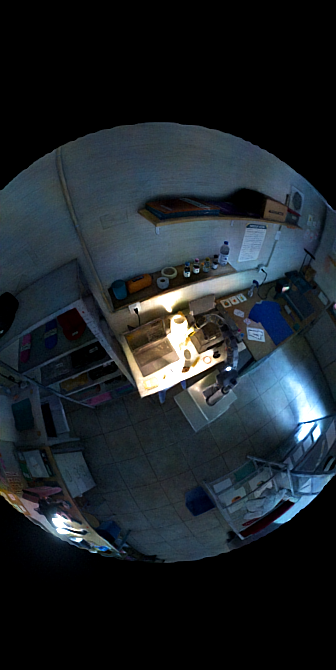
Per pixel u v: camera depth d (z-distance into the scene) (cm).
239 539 47.8
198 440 171.1
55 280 70.1
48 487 76.7
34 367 80.3
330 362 160.2
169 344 144.8
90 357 105.9
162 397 177.4
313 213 76.7
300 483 59.4
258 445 156.8
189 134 22.7
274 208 59.6
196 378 206.9
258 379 198.0
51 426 157.5
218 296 167.3
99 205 57.7
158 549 75.1
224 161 43.8
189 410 188.0
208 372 209.2
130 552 57.8
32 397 128.4
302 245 132.6
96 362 110.2
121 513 122.7
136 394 202.3
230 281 152.7
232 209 64.8
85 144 17.9
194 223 86.4
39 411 122.0
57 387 188.7
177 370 135.7
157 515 121.7
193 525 107.2
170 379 132.6
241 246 115.2
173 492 140.0
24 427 108.6
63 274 71.5
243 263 135.2
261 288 175.2
